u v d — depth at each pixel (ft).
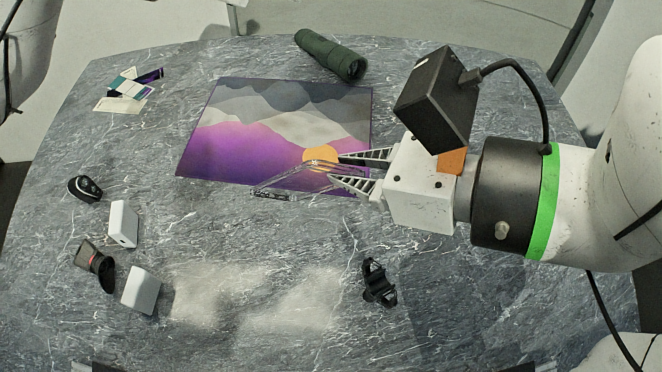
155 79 2.925
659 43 0.221
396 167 0.909
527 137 2.666
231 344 1.682
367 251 2.041
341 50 2.696
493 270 1.971
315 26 4.451
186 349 1.635
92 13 3.133
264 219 2.137
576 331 1.673
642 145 0.283
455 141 0.627
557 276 1.926
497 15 4.055
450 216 0.841
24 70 0.512
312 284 1.914
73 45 3.496
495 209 0.701
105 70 3.081
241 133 2.522
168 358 1.588
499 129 2.691
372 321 1.798
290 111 2.664
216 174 2.306
